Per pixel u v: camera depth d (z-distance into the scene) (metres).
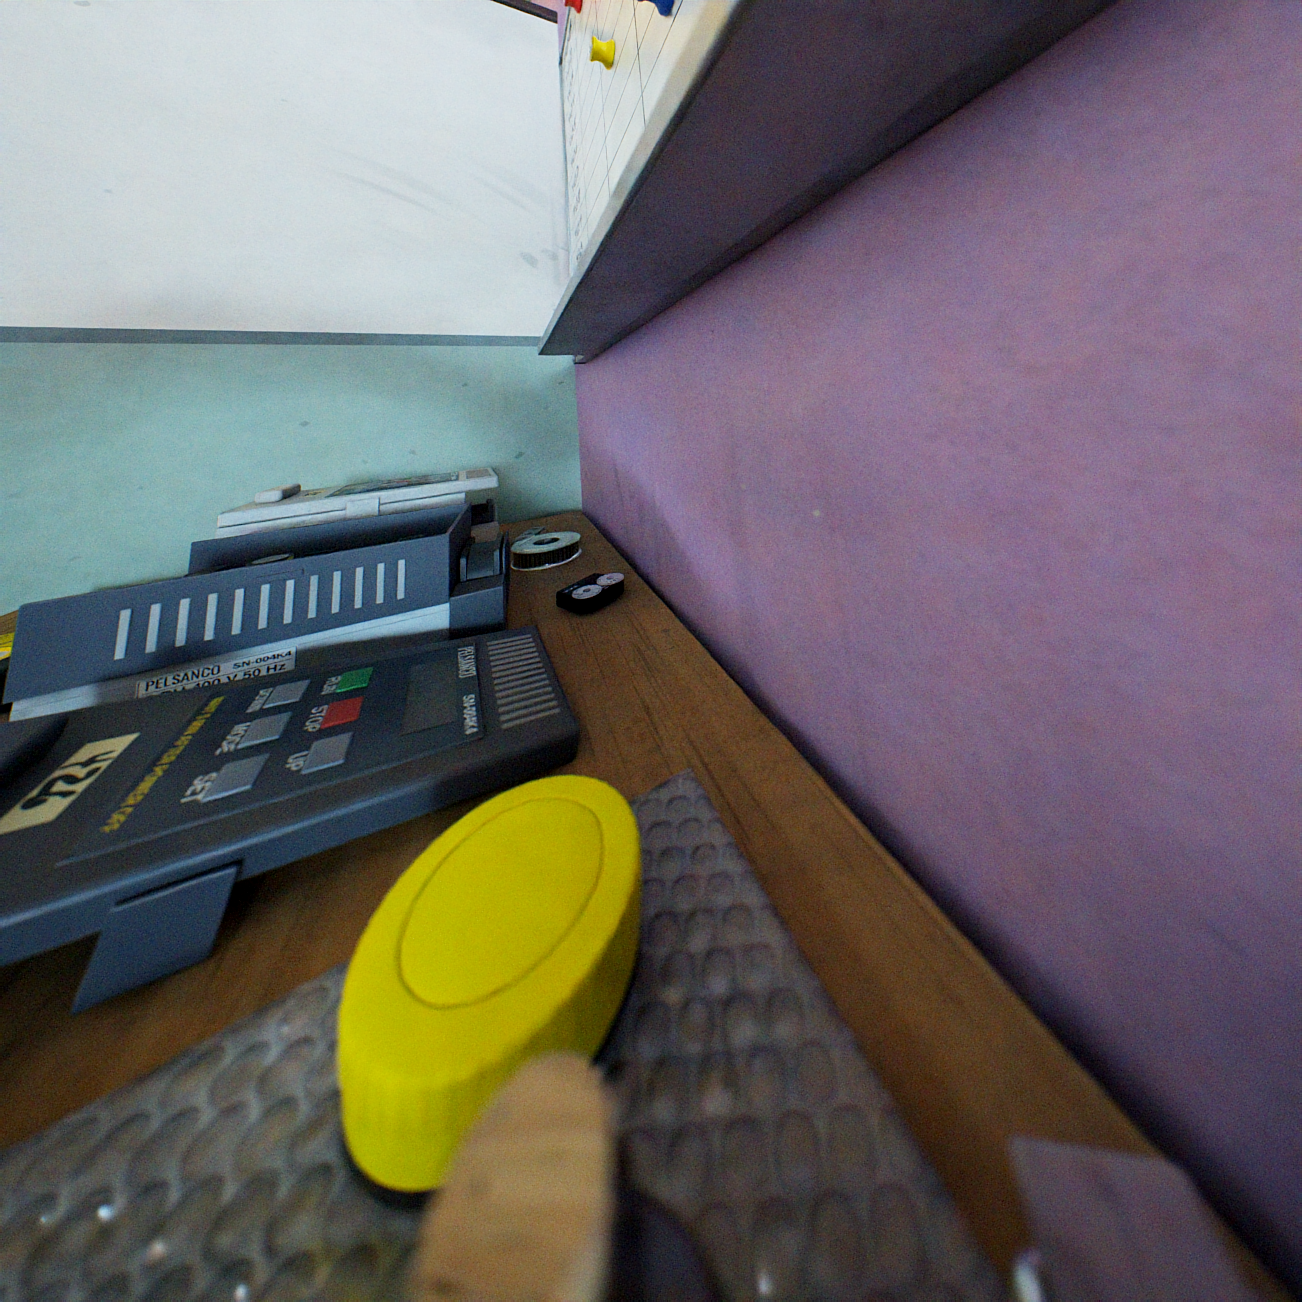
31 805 0.134
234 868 0.123
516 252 0.757
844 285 0.166
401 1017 0.088
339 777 0.149
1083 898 0.100
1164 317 0.086
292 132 0.638
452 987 0.092
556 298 0.773
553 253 0.788
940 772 0.132
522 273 0.754
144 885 0.116
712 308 0.268
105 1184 0.083
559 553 0.419
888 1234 0.073
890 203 0.146
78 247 0.512
